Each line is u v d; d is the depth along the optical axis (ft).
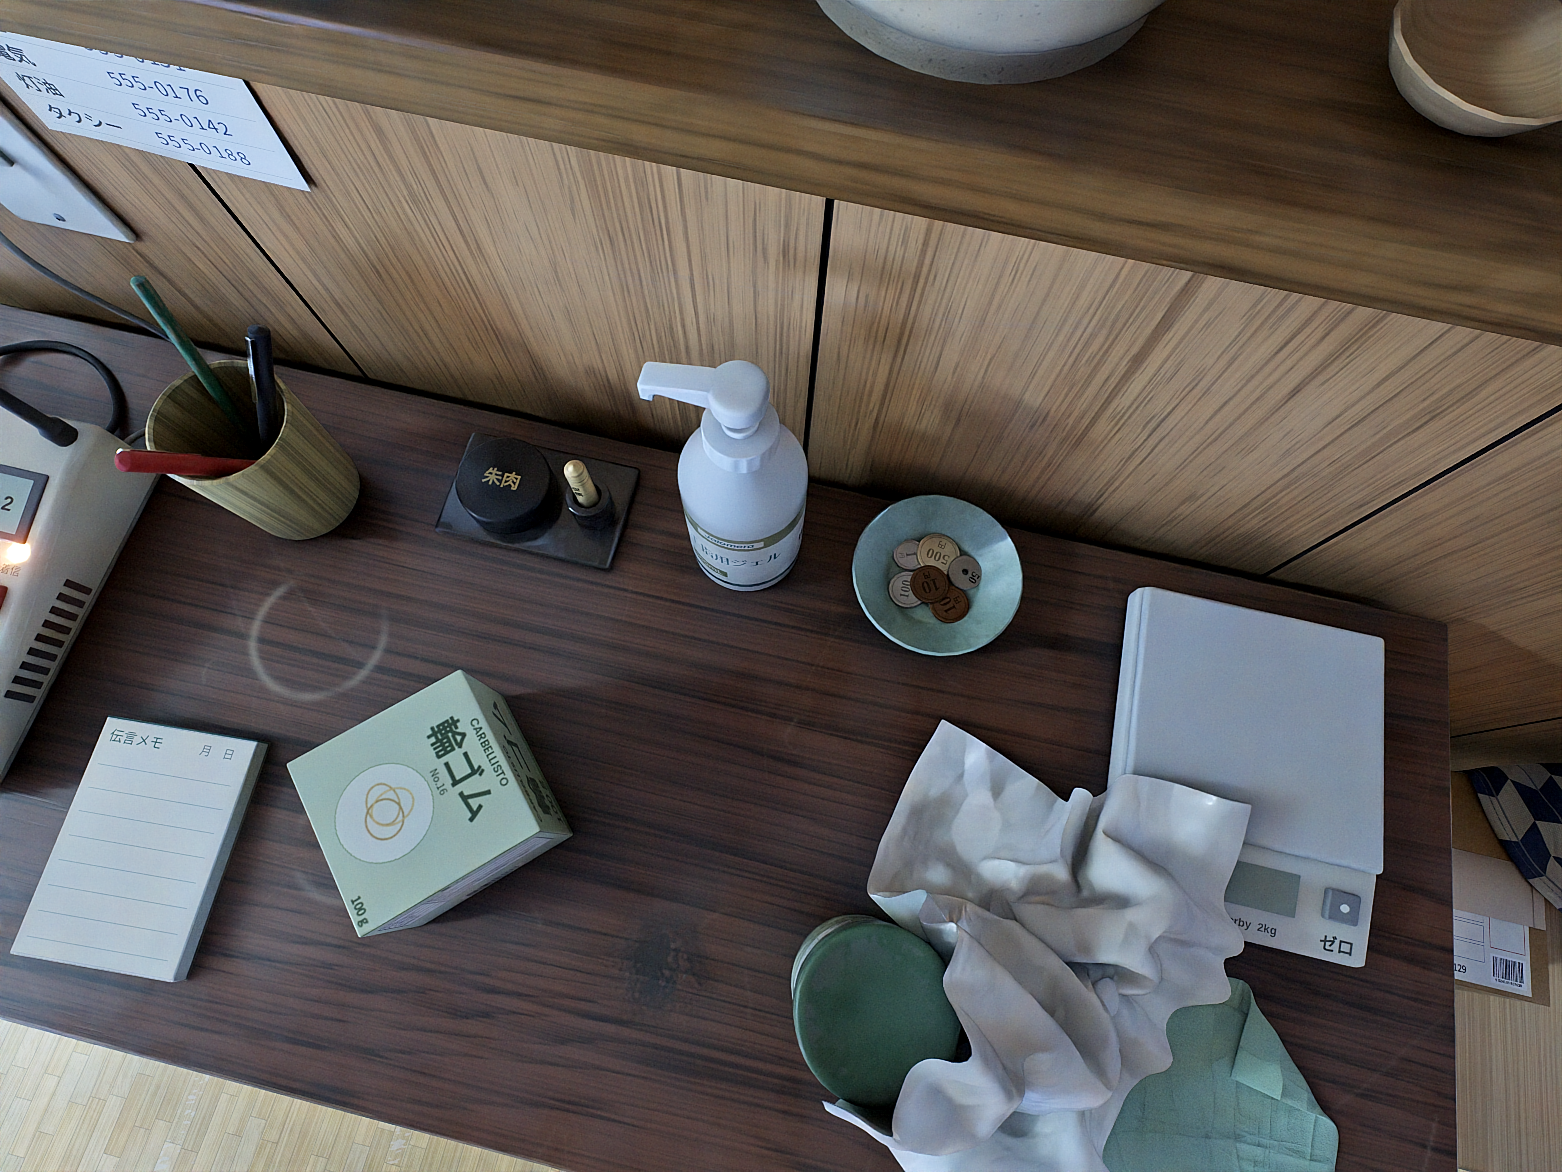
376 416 1.815
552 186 1.190
